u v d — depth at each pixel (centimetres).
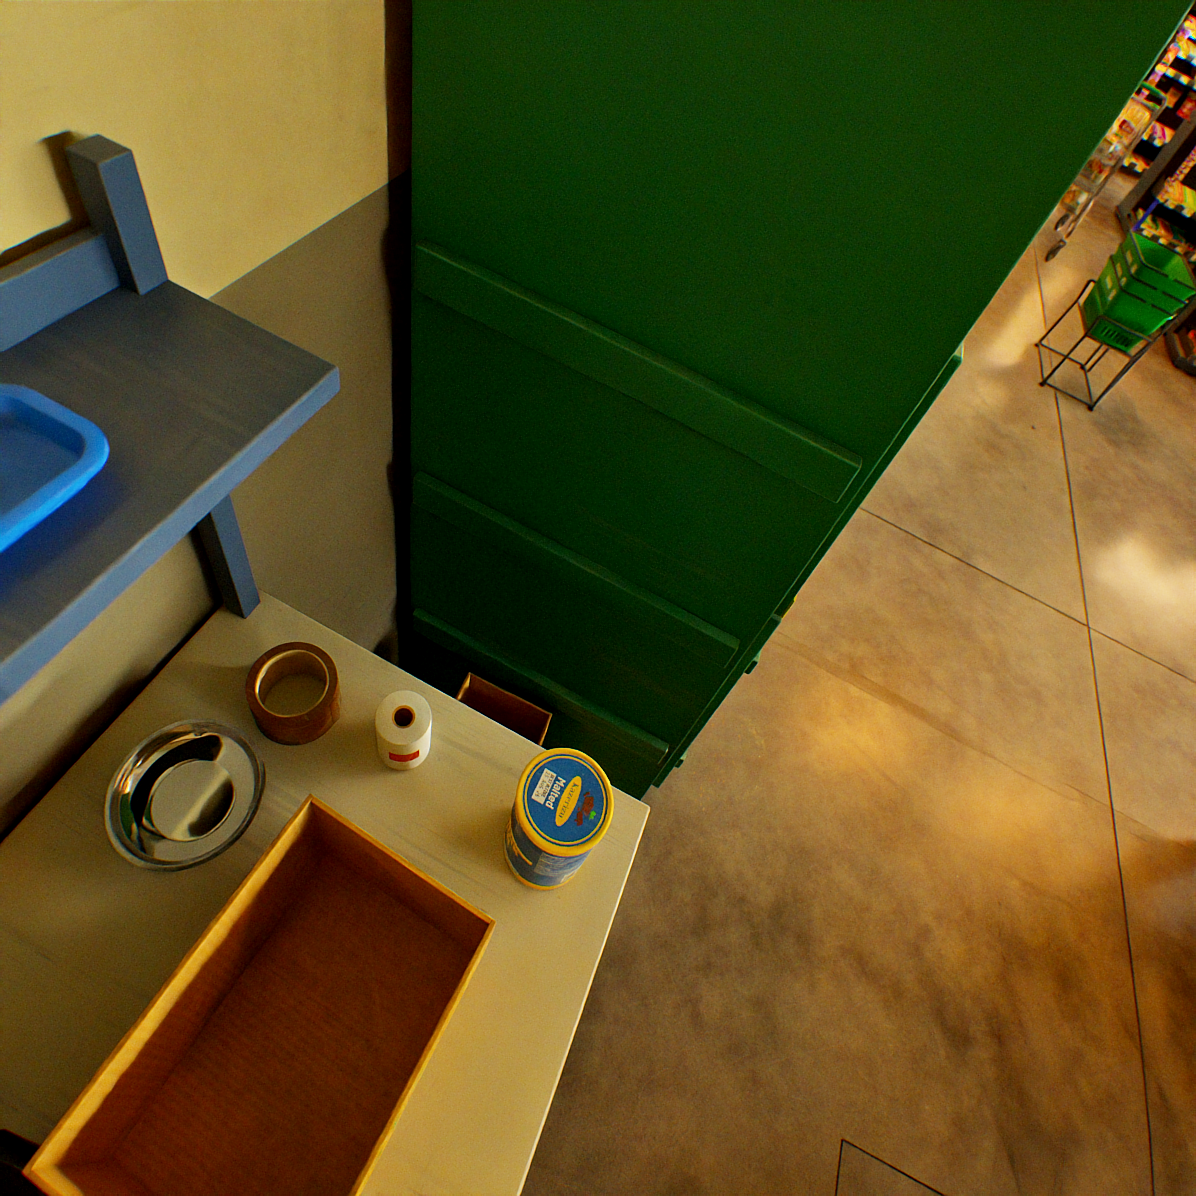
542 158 70.9
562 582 117.6
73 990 58.2
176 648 78.5
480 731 80.9
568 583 113.5
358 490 106.8
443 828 73.6
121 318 47.5
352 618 125.9
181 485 40.9
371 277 85.5
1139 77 48.9
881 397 73.2
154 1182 52.4
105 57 44.5
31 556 36.1
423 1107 59.5
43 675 61.1
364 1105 58.2
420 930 67.0
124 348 46.0
